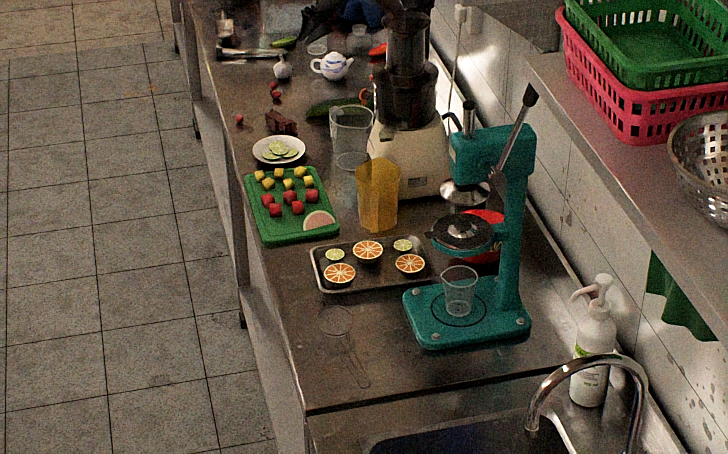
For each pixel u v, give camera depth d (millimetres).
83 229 4186
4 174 4482
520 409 2319
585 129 1725
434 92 3169
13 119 4816
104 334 3723
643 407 2021
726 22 1717
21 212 4276
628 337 2330
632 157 1662
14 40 5395
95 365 3606
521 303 2537
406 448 2295
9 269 4000
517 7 2387
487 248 2382
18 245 4112
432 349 2457
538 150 2684
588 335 2216
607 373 2278
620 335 2369
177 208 4287
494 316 2516
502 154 2220
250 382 3539
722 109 1670
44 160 4560
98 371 3584
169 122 4785
